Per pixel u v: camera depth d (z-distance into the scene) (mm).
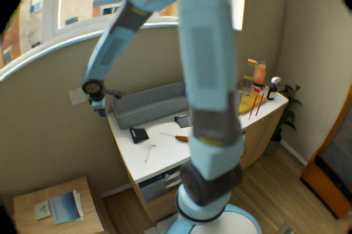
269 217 1124
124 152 642
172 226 608
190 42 236
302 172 1518
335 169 1070
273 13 1124
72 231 560
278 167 1617
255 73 1173
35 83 482
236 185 382
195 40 231
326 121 1227
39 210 545
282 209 1168
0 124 356
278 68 1668
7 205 439
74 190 793
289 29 1288
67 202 704
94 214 711
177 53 900
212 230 486
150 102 928
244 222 515
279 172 1557
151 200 732
